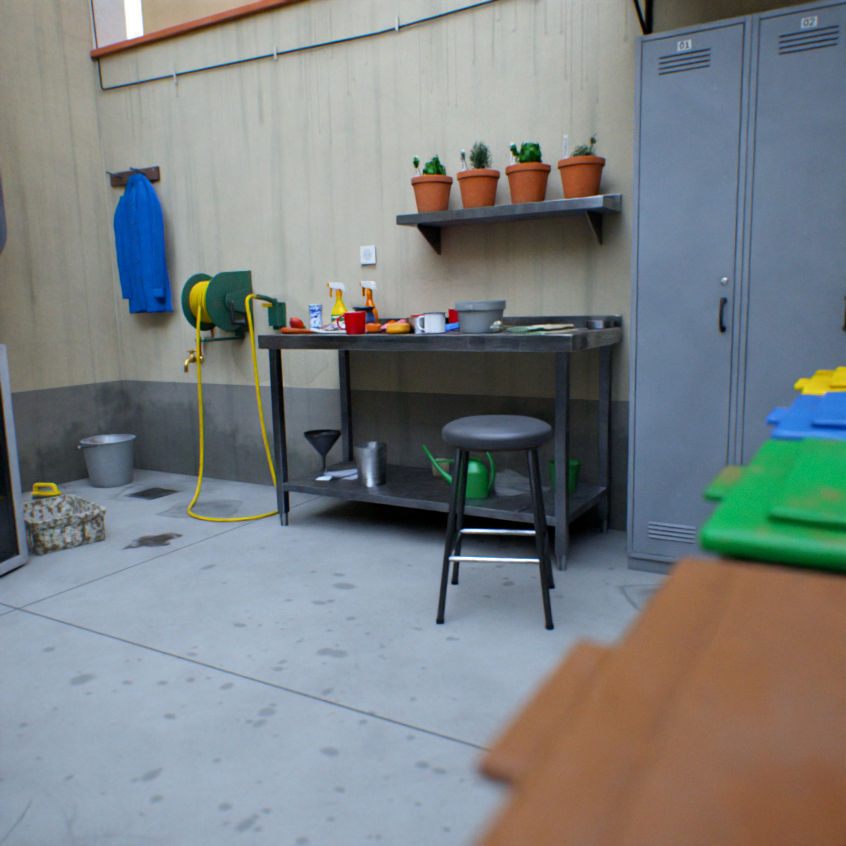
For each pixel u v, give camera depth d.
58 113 4.212
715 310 2.465
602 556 2.895
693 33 2.379
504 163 3.231
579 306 3.158
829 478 0.745
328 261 3.765
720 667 0.372
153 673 2.054
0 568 2.815
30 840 1.415
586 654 0.430
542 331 2.652
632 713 0.355
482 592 2.567
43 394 4.227
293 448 4.053
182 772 1.611
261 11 3.742
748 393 2.451
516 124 3.179
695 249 2.468
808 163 2.273
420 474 3.458
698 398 2.532
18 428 4.114
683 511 2.611
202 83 4.005
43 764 1.653
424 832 1.410
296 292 3.894
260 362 4.079
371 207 3.594
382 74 3.462
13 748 1.716
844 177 2.233
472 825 1.425
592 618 2.335
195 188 4.139
